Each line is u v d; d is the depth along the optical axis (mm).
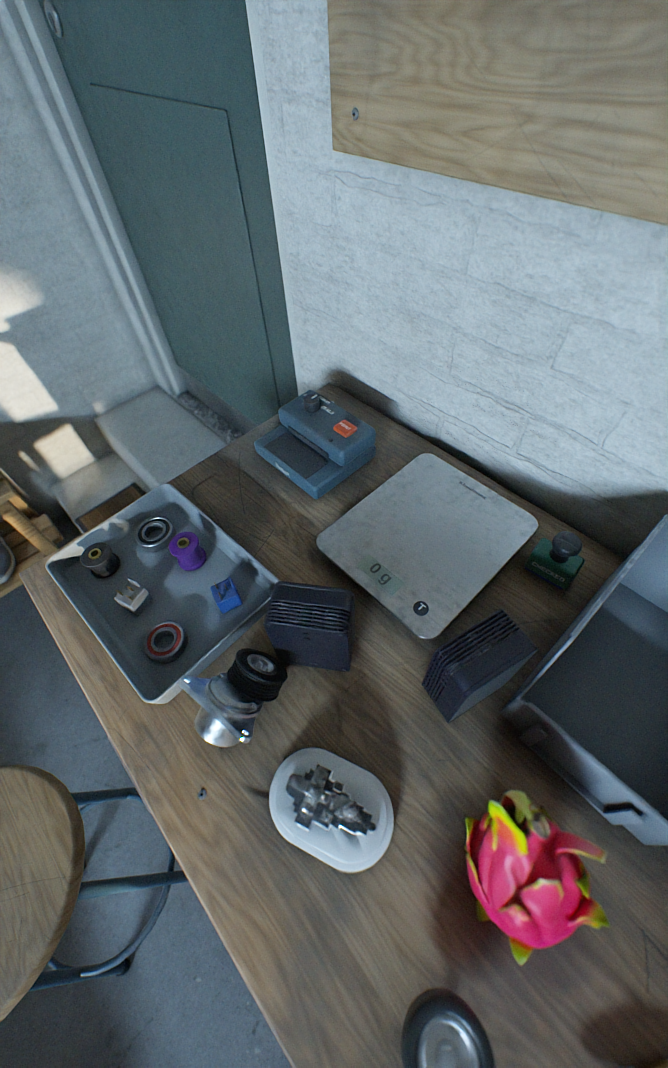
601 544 573
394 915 353
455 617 485
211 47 632
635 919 345
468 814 392
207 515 621
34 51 955
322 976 334
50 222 1213
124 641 506
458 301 520
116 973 917
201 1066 867
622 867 364
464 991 326
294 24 471
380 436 703
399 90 414
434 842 381
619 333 413
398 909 356
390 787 408
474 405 594
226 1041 886
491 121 374
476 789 403
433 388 633
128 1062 875
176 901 1023
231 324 1071
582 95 323
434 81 388
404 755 423
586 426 492
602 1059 303
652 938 338
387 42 398
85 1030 905
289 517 611
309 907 359
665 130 302
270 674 433
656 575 475
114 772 1194
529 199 403
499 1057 306
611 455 490
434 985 328
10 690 1348
